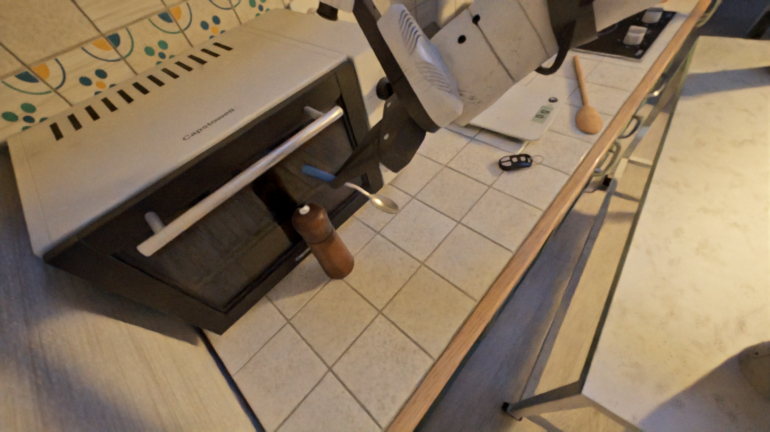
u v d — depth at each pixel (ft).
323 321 1.392
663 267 1.818
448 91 0.613
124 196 0.853
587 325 3.833
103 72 1.428
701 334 1.579
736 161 2.188
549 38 0.636
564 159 1.752
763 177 2.074
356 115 1.310
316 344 1.332
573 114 1.977
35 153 1.097
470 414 3.469
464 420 3.444
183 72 1.341
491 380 3.640
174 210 0.942
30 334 0.705
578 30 0.604
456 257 1.480
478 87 0.715
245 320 1.460
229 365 1.339
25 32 1.210
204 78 1.261
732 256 1.791
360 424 1.123
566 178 1.666
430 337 1.271
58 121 1.238
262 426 1.252
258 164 0.924
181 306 1.119
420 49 0.619
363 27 0.693
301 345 1.340
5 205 1.046
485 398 3.539
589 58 2.340
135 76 1.409
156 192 0.867
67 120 1.230
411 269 1.480
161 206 0.896
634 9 0.606
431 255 1.511
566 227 4.729
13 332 0.673
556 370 3.593
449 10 3.056
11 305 0.728
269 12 1.673
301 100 1.073
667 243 1.903
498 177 1.755
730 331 1.566
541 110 1.961
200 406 1.015
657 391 1.466
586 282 4.162
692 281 1.743
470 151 1.922
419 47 0.620
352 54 1.167
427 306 1.354
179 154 0.933
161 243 0.809
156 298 1.028
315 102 1.121
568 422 3.282
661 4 2.669
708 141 2.340
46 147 1.112
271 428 1.162
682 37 2.303
